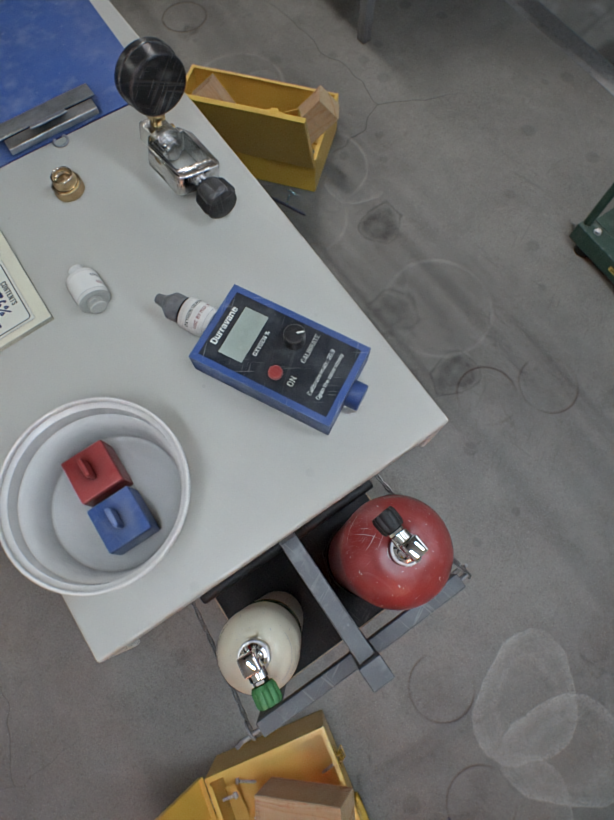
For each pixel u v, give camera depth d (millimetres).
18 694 1327
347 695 1327
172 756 1286
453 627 1374
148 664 1350
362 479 423
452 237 1722
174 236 490
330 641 1329
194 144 498
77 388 447
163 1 2061
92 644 387
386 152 1825
